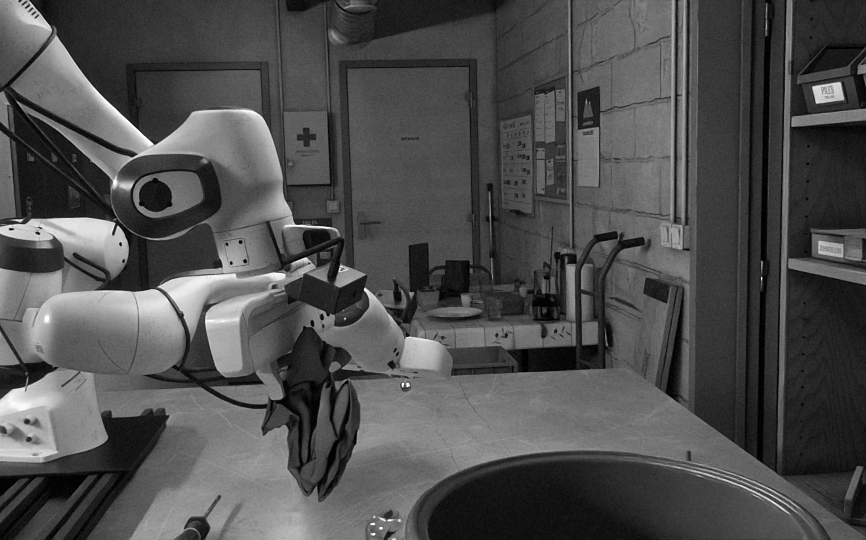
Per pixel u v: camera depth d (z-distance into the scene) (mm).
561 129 4091
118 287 4715
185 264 5497
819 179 1544
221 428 1676
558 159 4155
